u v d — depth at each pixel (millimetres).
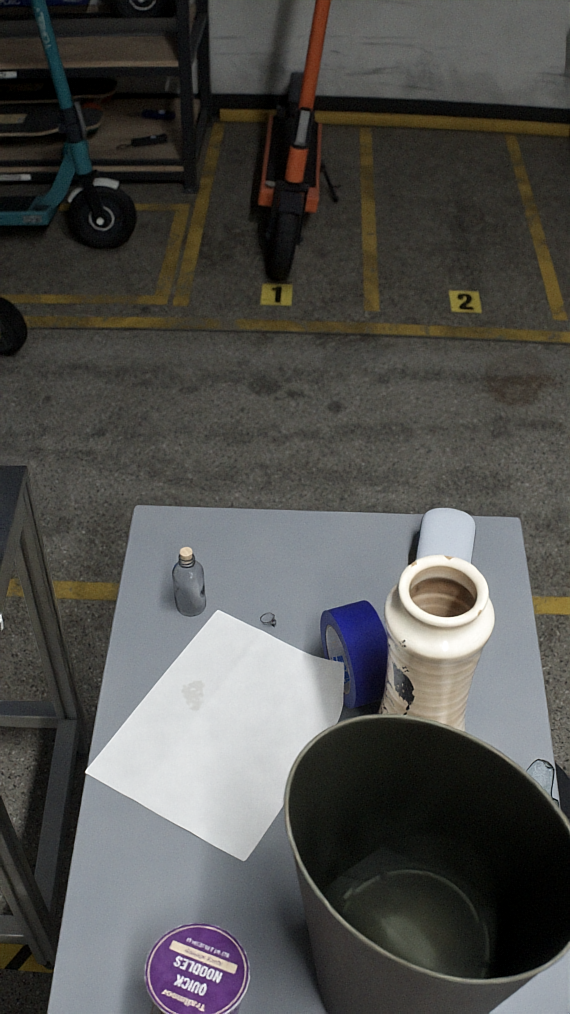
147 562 1426
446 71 3888
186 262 3291
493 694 1288
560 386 2901
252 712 1263
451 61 3859
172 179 3591
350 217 3506
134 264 3282
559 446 2728
